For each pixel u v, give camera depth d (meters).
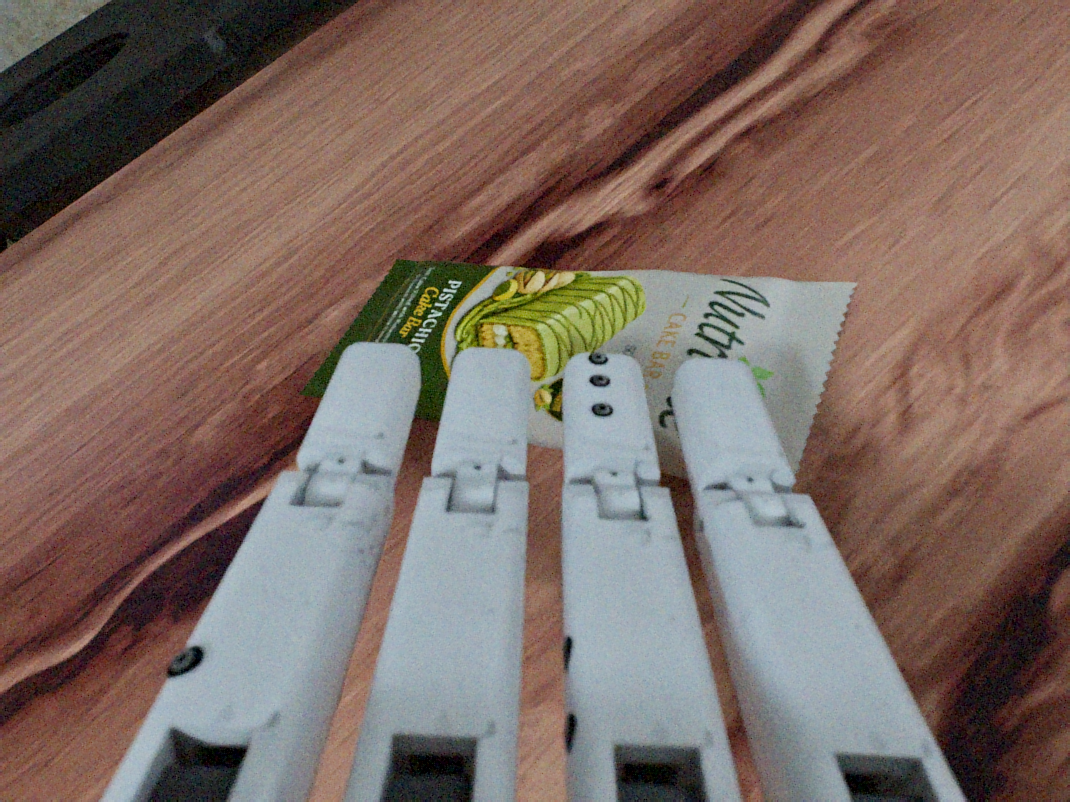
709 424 0.105
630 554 0.082
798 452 0.173
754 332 0.194
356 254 0.347
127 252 0.461
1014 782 0.132
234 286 0.375
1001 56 0.258
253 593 0.074
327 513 0.086
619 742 0.061
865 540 0.169
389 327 0.259
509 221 0.314
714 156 0.286
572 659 0.071
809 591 0.078
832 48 0.301
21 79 0.944
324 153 0.440
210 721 0.061
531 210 0.312
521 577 0.080
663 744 0.061
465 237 0.319
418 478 0.238
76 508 0.303
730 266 0.244
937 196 0.228
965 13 0.281
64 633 0.257
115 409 0.342
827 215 0.241
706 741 0.062
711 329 0.195
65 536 0.293
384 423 0.103
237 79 0.766
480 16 0.484
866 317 0.209
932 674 0.147
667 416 0.182
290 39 0.777
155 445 0.310
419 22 0.524
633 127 0.323
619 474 0.099
